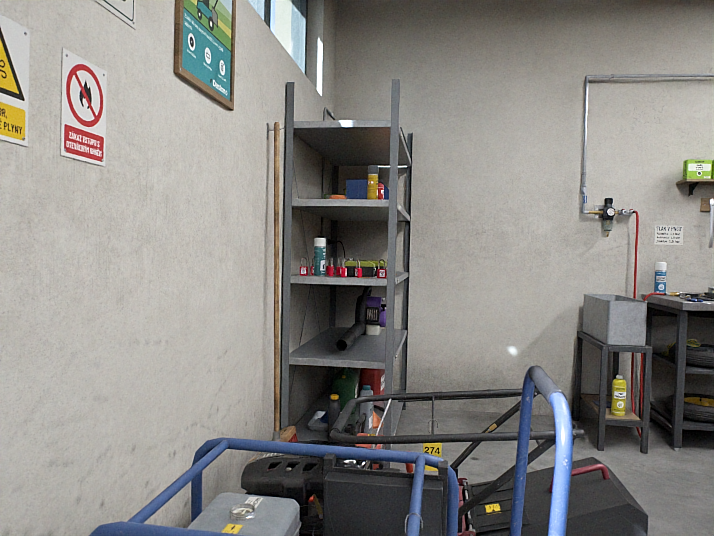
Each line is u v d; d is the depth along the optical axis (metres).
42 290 1.060
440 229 3.708
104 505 1.275
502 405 3.677
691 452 2.964
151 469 1.486
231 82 1.935
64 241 1.120
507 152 3.629
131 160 1.354
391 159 2.558
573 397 3.607
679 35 3.450
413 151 3.721
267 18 2.622
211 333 1.860
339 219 3.662
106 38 1.236
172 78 1.544
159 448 1.528
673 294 3.342
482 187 3.660
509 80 3.615
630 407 3.555
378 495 1.138
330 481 1.153
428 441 1.455
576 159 3.565
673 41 3.456
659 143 3.486
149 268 1.453
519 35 3.597
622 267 3.540
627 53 3.500
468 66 3.652
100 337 1.249
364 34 3.749
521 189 3.622
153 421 1.492
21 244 1.003
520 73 3.603
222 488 1.987
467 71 3.654
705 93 3.437
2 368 0.965
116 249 1.302
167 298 1.554
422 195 3.720
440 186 3.701
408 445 3.011
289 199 2.636
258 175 2.288
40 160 1.045
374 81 3.748
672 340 3.506
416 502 0.969
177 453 1.635
